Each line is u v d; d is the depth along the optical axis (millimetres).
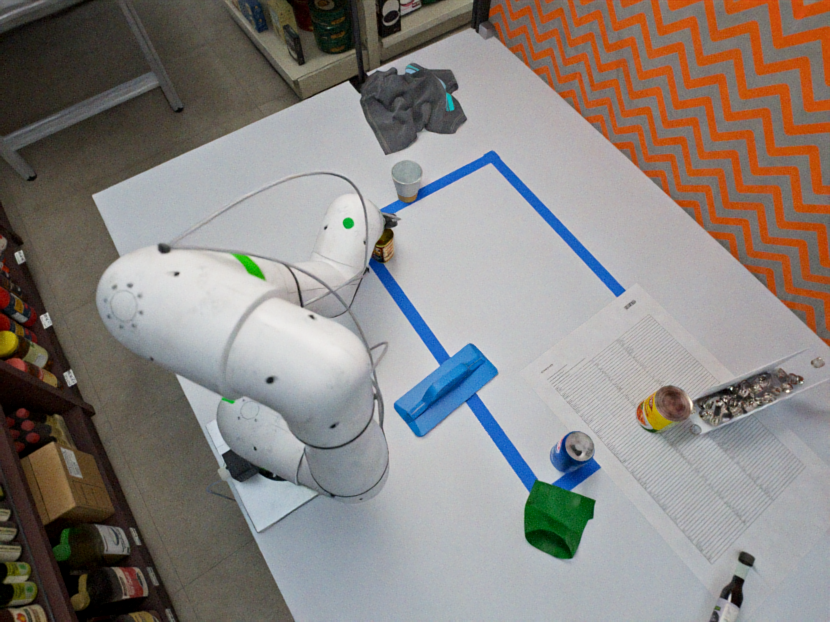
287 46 2524
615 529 1016
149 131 2521
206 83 2669
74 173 2404
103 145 2481
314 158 1429
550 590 969
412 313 1222
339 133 1470
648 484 1053
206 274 497
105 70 2713
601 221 1342
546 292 1249
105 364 1989
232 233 1319
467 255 1293
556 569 985
